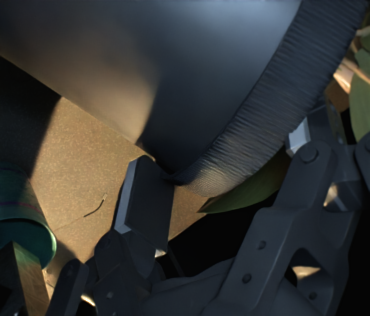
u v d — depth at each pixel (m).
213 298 0.118
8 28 0.151
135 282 0.146
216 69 0.133
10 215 0.424
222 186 0.164
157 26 0.131
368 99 0.179
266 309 0.102
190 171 0.162
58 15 0.139
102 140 0.533
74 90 0.165
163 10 0.128
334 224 0.127
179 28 0.130
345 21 0.117
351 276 2.942
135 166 0.188
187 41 0.131
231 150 0.145
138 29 0.133
